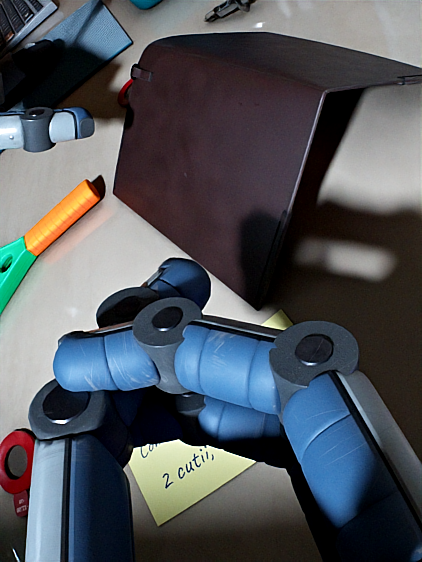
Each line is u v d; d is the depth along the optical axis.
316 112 0.178
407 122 0.227
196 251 0.247
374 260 0.204
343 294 0.205
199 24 0.367
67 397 0.106
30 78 0.454
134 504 0.205
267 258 0.210
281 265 0.227
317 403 0.081
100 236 0.300
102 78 0.400
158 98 0.257
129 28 0.427
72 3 0.558
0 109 0.264
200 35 0.277
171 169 0.255
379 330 0.190
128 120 0.283
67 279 0.297
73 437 0.097
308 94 0.180
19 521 0.231
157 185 0.267
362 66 0.217
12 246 0.325
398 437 0.073
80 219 0.318
